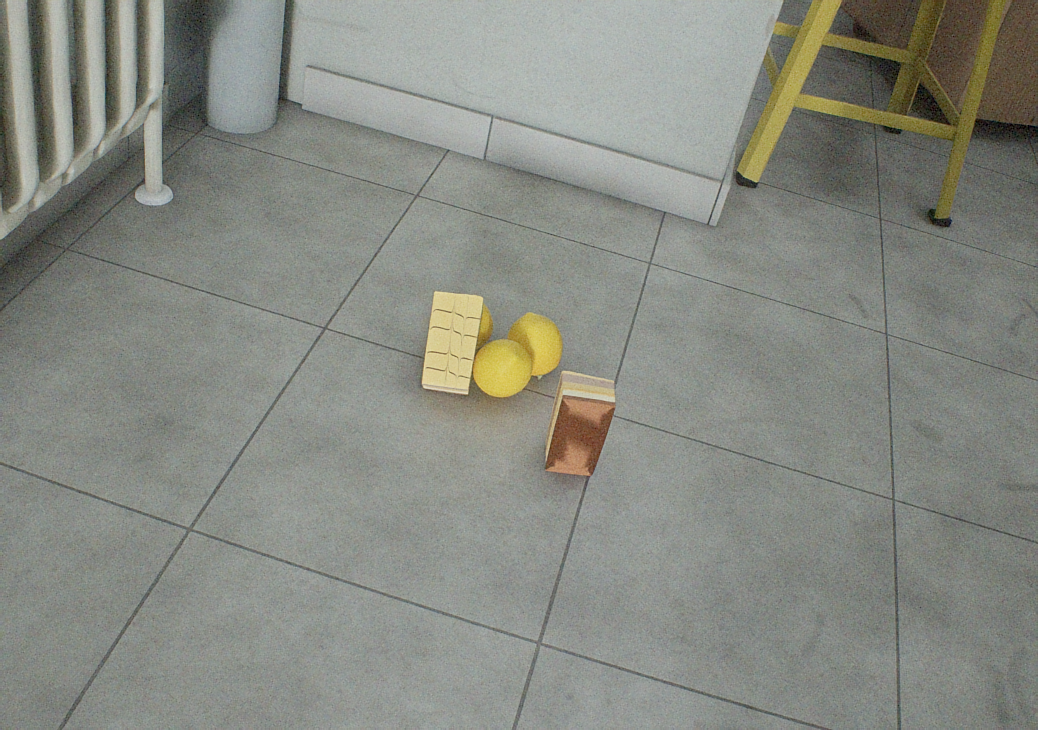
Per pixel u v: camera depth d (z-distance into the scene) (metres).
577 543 1.047
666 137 1.522
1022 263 1.686
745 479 1.165
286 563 0.960
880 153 1.899
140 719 0.813
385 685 0.883
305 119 1.590
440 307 1.158
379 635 0.920
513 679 0.913
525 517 1.061
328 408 1.125
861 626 1.033
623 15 1.432
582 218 1.520
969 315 1.526
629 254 1.471
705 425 1.222
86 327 1.146
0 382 1.057
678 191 1.554
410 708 0.871
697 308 1.401
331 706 0.858
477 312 1.156
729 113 1.480
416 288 1.317
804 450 1.222
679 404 1.242
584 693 0.915
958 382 1.389
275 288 1.263
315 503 1.021
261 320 1.213
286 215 1.385
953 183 1.687
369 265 1.335
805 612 1.034
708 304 1.414
